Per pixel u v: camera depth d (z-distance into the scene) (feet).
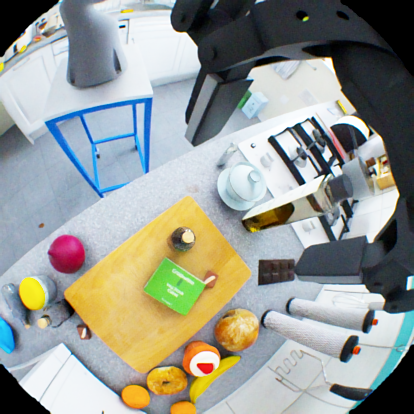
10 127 2.994
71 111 1.151
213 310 0.975
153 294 0.819
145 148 2.343
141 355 0.763
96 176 3.176
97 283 0.814
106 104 1.307
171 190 1.171
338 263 0.179
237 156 1.435
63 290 0.779
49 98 1.064
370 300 0.807
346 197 0.545
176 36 3.263
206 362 0.730
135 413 0.532
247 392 0.825
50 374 0.328
